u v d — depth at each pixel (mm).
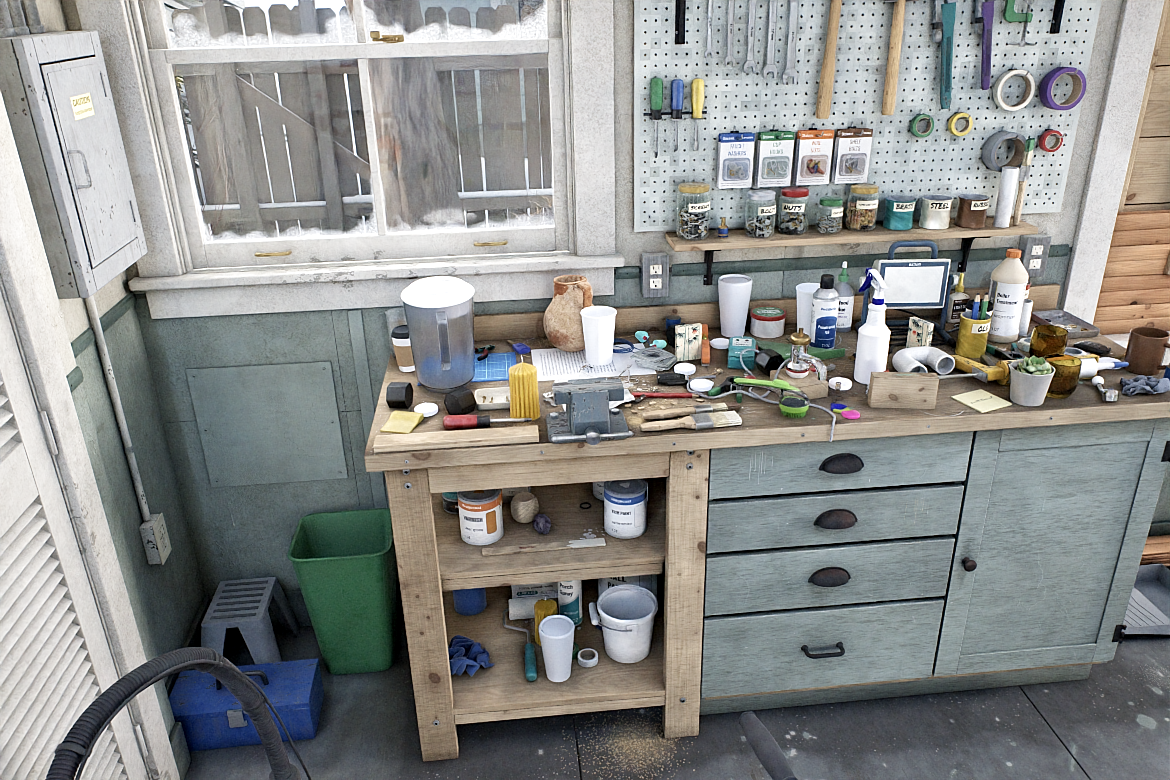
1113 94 2346
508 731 2363
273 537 2649
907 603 2228
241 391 2447
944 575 2202
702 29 2174
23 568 1609
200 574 2674
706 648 2218
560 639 2225
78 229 1842
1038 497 2142
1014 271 2277
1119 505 2177
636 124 2249
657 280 2406
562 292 2276
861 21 2204
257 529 2632
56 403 1715
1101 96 2365
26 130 1729
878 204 2399
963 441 2049
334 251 2360
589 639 2444
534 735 2348
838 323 2433
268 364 2430
